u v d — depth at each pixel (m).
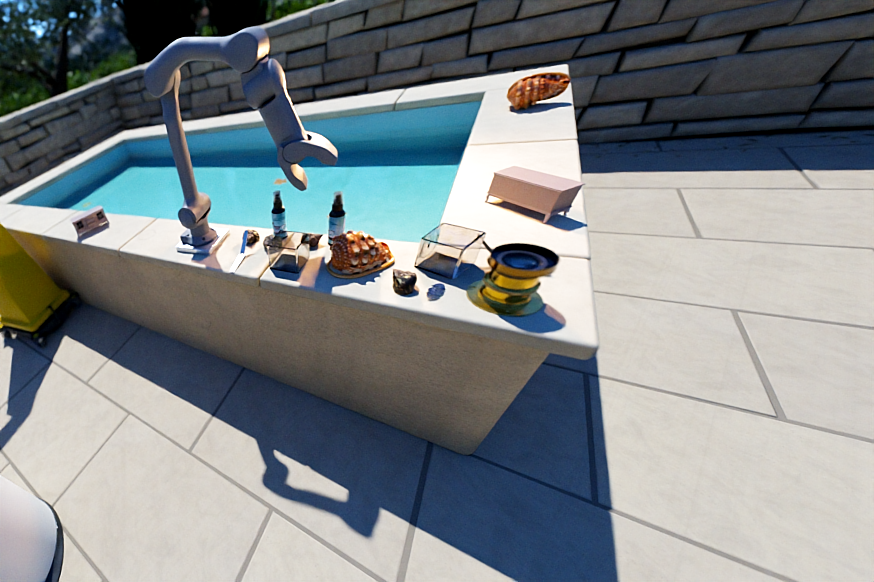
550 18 1.579
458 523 0.760
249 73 0.650
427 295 0.642
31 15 4.470
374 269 0.733
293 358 1.025
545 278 0.603
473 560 0.709
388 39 1.963
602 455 0.781
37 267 1.678
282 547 0.817
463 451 0.843
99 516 0.994
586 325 0.517
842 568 0.578
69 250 1.545
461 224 0.780
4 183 2.851
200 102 2.962
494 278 0.568
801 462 0.685
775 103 1.382
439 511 0.786
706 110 1.488
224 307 1.071
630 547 0.662
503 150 0.980
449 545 0.737
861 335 0.818
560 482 0.764
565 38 1.621
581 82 1.639
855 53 1.229
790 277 0.966
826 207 1.102
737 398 0.791
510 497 0.769
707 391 0.817
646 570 0.635
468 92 1.419
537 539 0.706
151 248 1.130
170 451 1.088
